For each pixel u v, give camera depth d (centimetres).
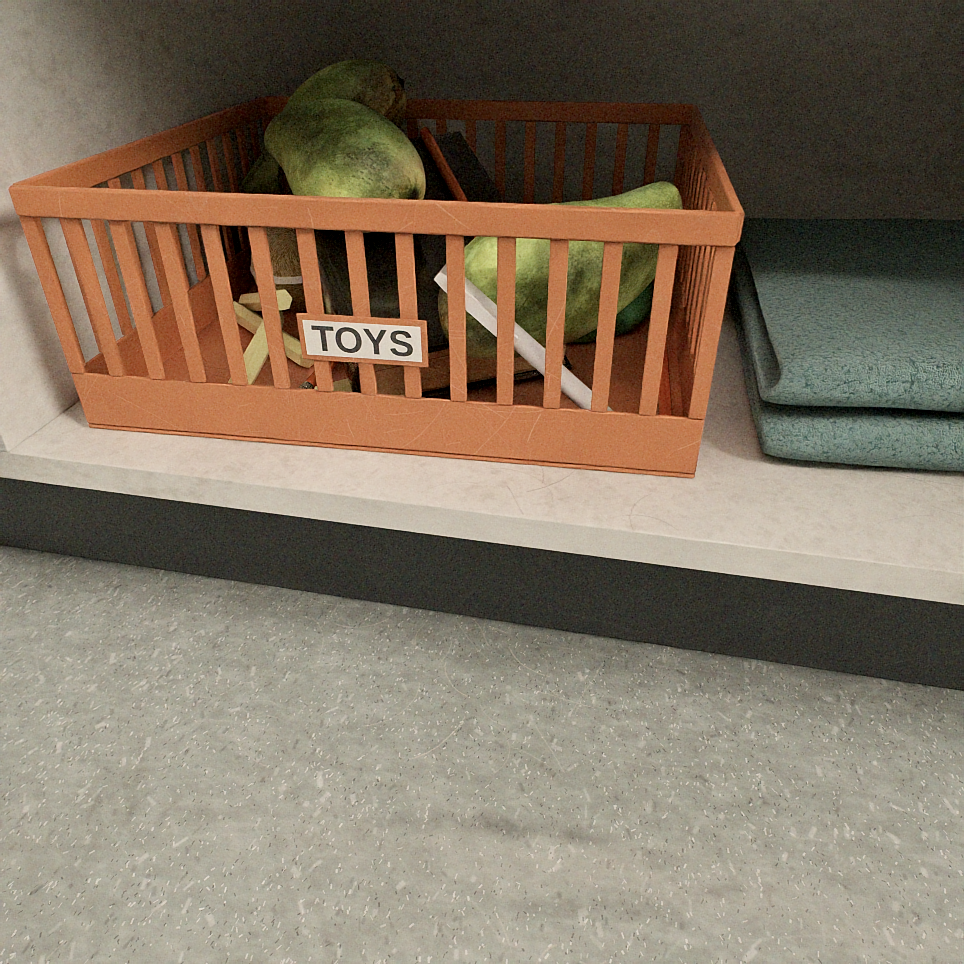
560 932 31.8
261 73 61.6
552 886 33.3
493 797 36.9
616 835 35.3
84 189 35.3
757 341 43.0
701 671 43.5
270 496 38.6
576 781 37.6
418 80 73.0
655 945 31.3
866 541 34.2
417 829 35.6
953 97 64.7
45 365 42.7
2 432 40.4
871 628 41.1
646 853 34.6
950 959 30.8
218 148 56.9
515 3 67.9
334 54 73.4
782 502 36.8
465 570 45.2
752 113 68.5
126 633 46.2
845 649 42.3
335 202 33.6
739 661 44.1
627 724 40.4
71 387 44.9
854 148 68.3
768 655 43.7
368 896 33.0
